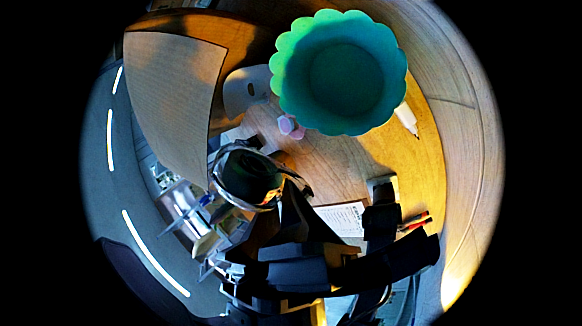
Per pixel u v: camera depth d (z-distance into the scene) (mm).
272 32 156
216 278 1895
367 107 206
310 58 197
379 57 121
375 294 87
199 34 74
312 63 214
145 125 95
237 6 161
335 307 1118
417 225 211
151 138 123
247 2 145
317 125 184
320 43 158
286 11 149
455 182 91
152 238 847
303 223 56
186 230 10154
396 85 102
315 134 307
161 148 147
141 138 1838
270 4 142
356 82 190
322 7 114
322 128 178
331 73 206
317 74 223
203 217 1093
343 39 134
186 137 113
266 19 181
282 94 186
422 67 73
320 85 234
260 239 87
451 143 87
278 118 325
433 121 125
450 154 100
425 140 153
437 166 148
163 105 72
